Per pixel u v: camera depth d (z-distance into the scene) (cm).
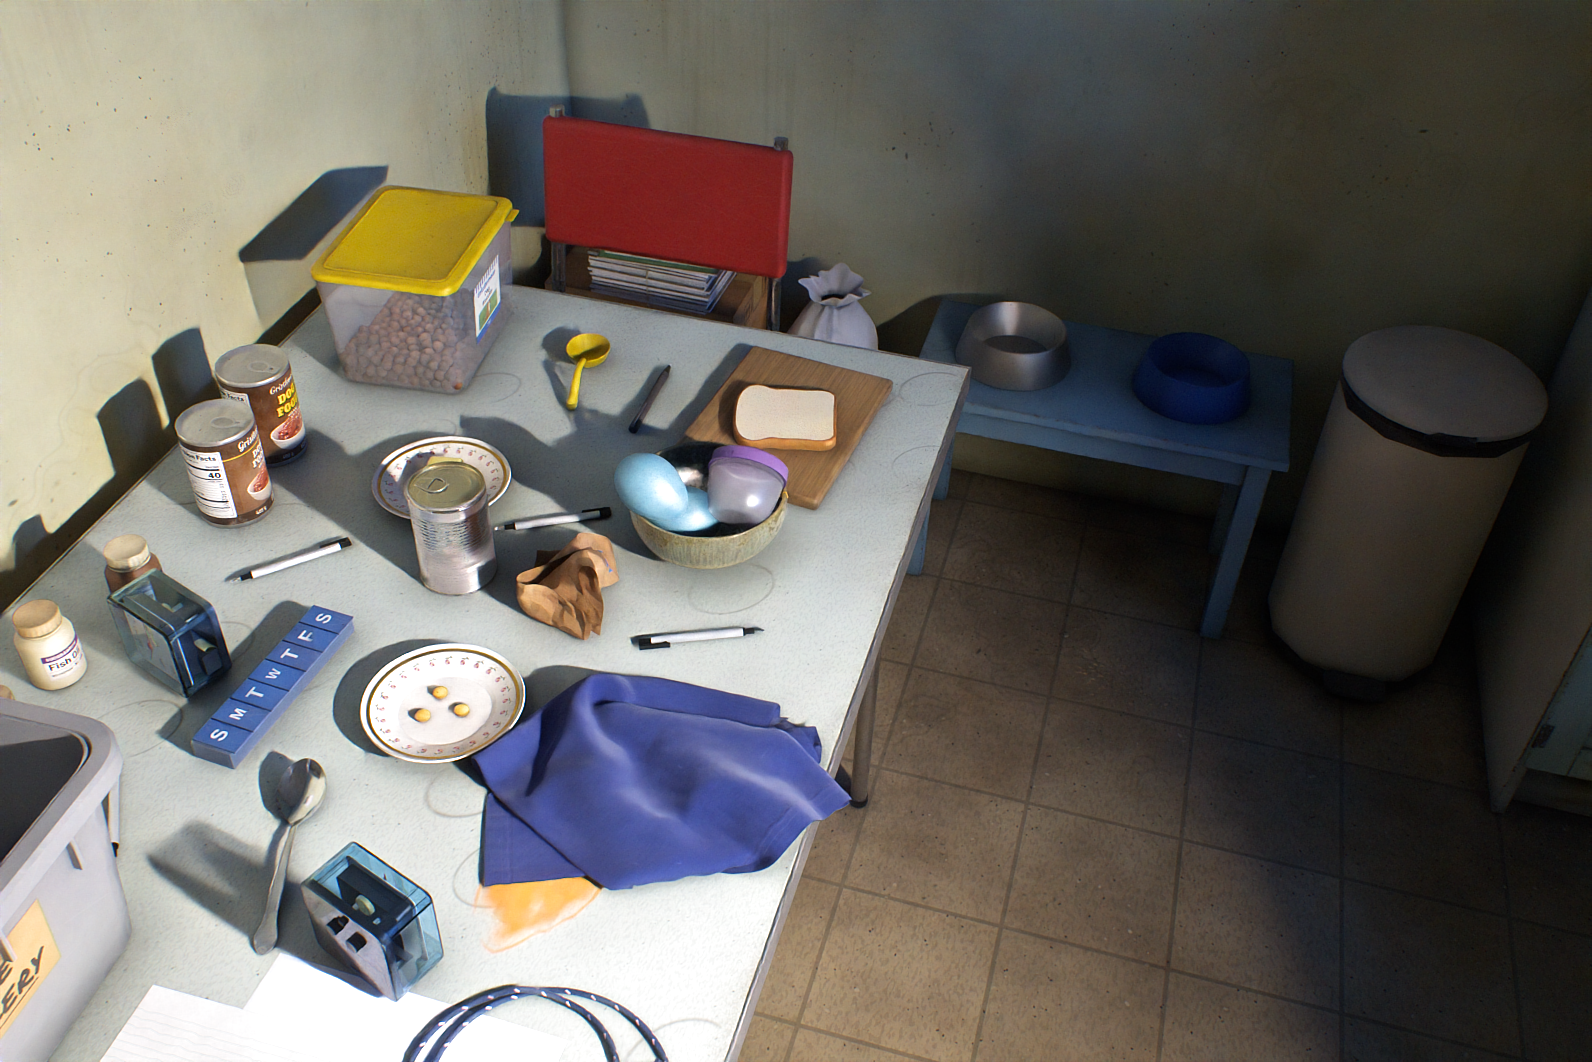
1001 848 214.6
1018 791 222.9
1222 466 228.9
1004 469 280.9
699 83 248.7
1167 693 239.6
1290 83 221.5
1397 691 241.0
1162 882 210.8
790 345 178.7
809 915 204.7
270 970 110.7
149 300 158.4
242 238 172.4
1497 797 220.8
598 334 175.2
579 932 114.1
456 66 214.6
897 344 270.1
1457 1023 194.7
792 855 120.3
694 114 252.6
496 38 225.2
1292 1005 196.1
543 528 151.1
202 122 160.9
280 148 176.1
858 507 155.2
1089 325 250.1
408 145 205.7
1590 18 204.6
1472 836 218.8
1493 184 222.3
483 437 162.7
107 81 145.4
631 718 127.7
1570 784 219.5
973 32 230.2
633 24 245.4
